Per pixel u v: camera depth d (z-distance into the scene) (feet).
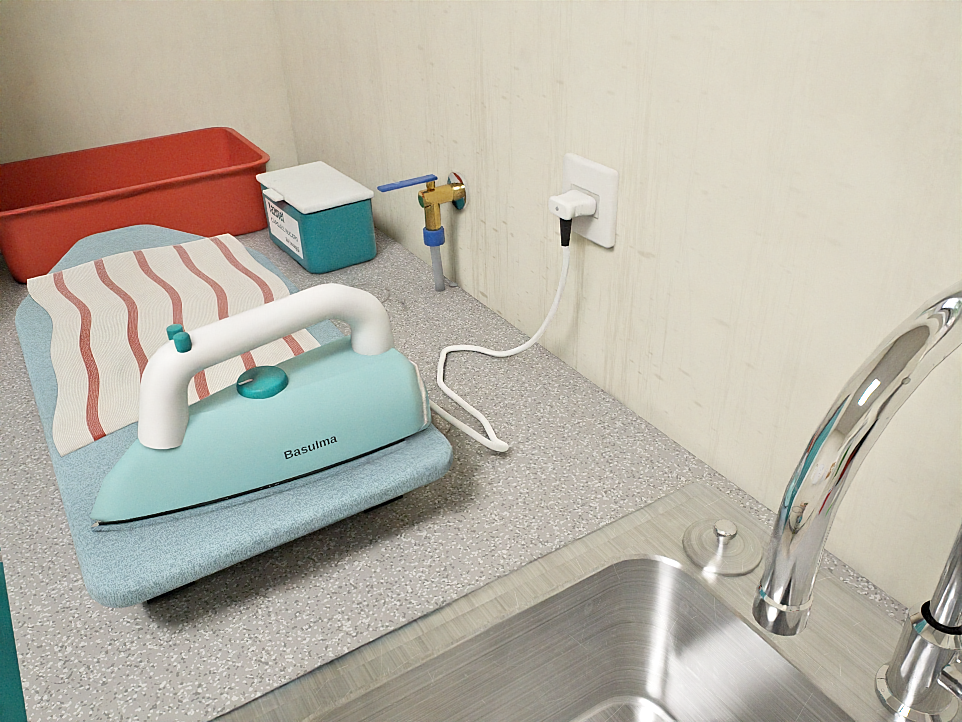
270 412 2.123
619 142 2.634
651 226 2.624
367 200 3.964
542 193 3.100
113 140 4.836
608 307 2.957
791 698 2.032
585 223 2.868
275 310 2.089
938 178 1.773
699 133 2.327
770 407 2.413
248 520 2.099
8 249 3.882
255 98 5.166
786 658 2.017
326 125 4.829
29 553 2.415
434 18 3.394
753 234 2.269
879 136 1.861
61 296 3.245
